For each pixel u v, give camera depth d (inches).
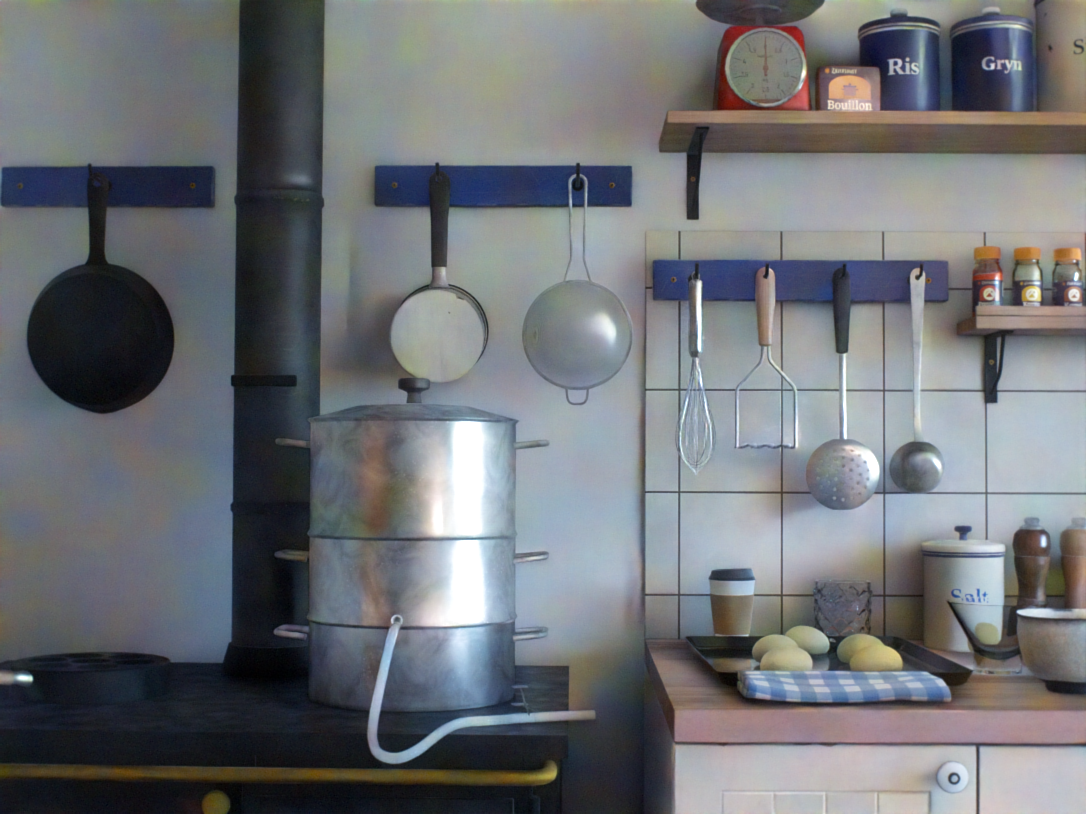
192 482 90.50
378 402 90.45
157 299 88.78
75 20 91.61
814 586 89.28
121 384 88.06
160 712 70.58
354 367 90.55
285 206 83.77
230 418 90.59
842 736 63.50
